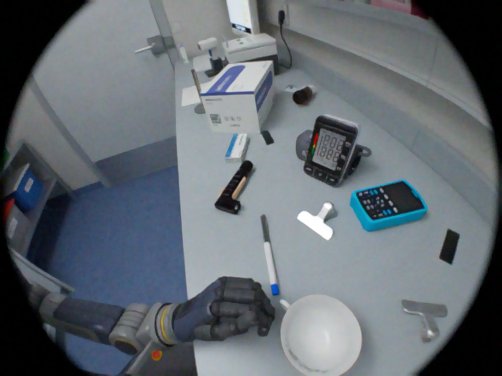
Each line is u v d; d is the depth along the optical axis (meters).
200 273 0.405
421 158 0.506
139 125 1.752
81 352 1.075
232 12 1.222
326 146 0.474
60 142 1.646
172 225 1.637
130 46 1.345
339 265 0.374
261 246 0.423
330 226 0.429
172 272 1.376
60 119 1.512
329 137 0.462
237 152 0.606
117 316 0.337
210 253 0.430
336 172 0.475
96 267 1.477
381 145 0.564
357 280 0.351
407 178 0.476
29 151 1.505
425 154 0.490
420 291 0.318
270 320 0.263
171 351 0.855
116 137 1.762
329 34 0.646
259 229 0.450
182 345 0.867
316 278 0.366
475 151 0.375
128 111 1.647
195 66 1.258
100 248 1.589
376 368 0.262
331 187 0.495
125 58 1.387
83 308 0.339
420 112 0.488
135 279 1.376
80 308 0.339
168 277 1.356
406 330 0.286
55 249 1.646
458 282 0.310
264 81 0.669
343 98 0.752
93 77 1.401
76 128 1.603
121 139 1.787
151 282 1.348
